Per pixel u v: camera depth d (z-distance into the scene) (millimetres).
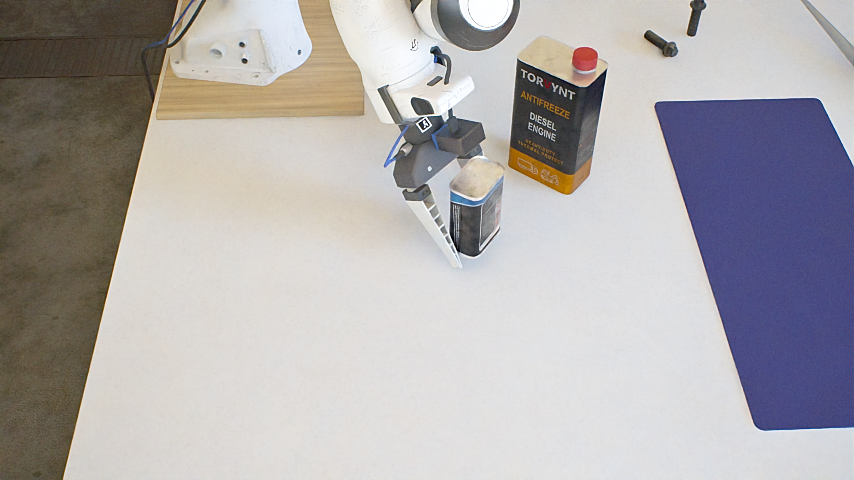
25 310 2197
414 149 1166
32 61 2832
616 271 1255
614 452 1073
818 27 1631
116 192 2460
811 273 1251
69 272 2276
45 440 1966
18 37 2908
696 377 1142
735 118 1463
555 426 1096
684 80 1530
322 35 1585
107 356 1159
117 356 1159
